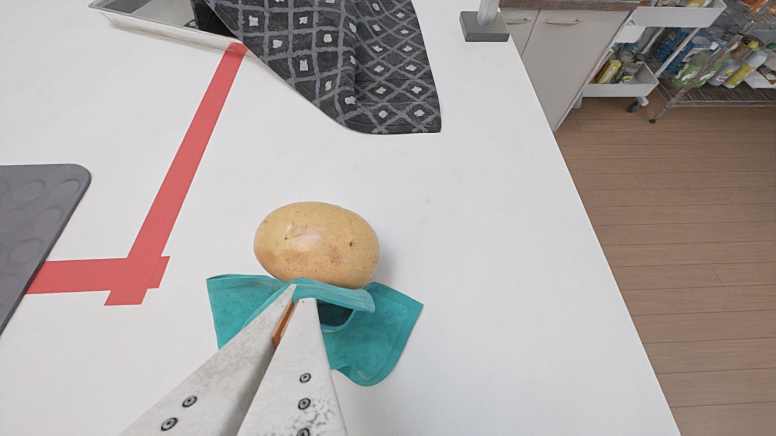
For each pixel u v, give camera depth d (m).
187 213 0.243
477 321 0.207
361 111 0.295
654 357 0.949
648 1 1.157
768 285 1.090
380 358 0.185
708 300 1.053
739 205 1.274
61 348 0.189
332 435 0.080
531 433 0.175
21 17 0.382
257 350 0.109
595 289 0.222
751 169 1.385
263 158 0.276
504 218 0.252
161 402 0.090
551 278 0.225
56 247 0.224
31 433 0.167
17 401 0.174
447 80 0.346
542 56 1.027
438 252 0.233
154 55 0.351
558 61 1.047
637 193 1.288
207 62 0.348
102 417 0.172
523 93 0.339
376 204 0.254
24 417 0.171
